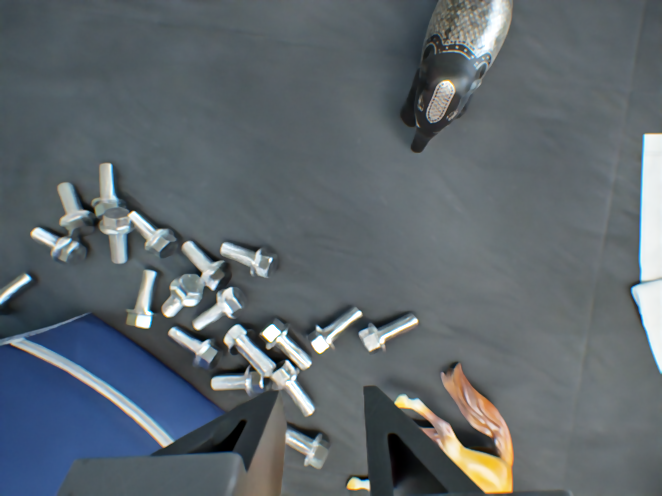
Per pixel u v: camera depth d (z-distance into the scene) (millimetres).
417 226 434
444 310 430
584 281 423
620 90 425
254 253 425
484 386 426
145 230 430
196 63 452
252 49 449
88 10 460
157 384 394
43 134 460
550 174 427
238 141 447
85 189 456
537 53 431
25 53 464
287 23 447
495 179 430
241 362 442
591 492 418
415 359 431
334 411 435
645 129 423
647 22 425
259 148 446
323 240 439
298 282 440
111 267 452
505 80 432
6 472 241
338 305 437
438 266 432
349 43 442
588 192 424
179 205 449
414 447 105
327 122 442
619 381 419
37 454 260
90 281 453
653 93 423
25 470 248
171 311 430
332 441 434
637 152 423
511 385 425
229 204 446
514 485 422
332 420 435
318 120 443
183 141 451
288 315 440
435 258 432
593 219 424
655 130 422
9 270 459
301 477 435
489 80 433
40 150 460
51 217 458
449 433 381
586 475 418
